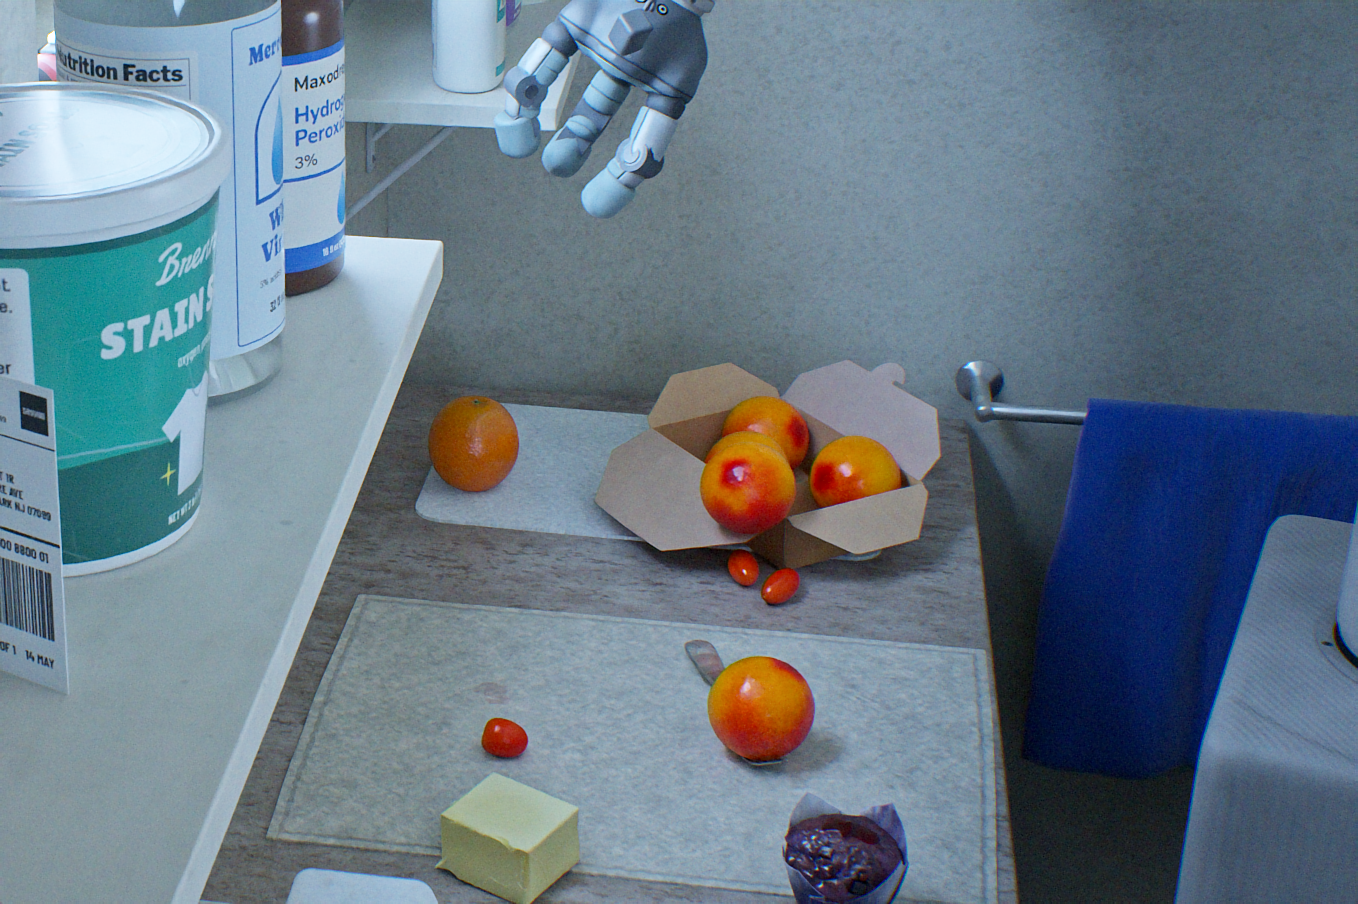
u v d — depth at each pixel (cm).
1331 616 165.7
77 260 76.9
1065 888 253.0
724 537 206.2
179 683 75.6
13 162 79.6
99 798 69.9
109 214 76.3
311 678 195.4
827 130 229.8
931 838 171.8
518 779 180.7
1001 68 223.9
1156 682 231.3
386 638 200.4
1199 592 227.8
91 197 76.0
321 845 174.2
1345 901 151.3
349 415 93.2
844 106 228.6
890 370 219.7
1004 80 224.2
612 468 219.5
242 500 86.9
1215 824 153.9
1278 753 151.1
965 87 225.3
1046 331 231.9
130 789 70.3
